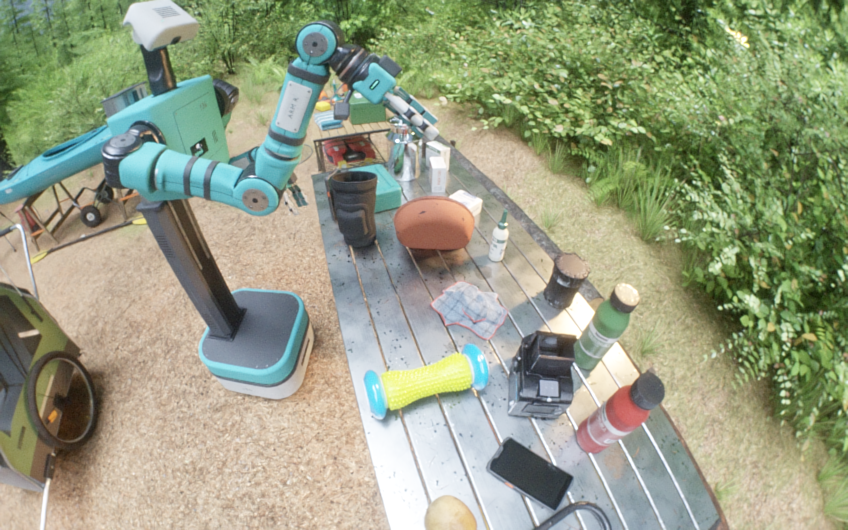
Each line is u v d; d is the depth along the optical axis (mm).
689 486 339
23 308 900
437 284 784
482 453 484
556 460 453
